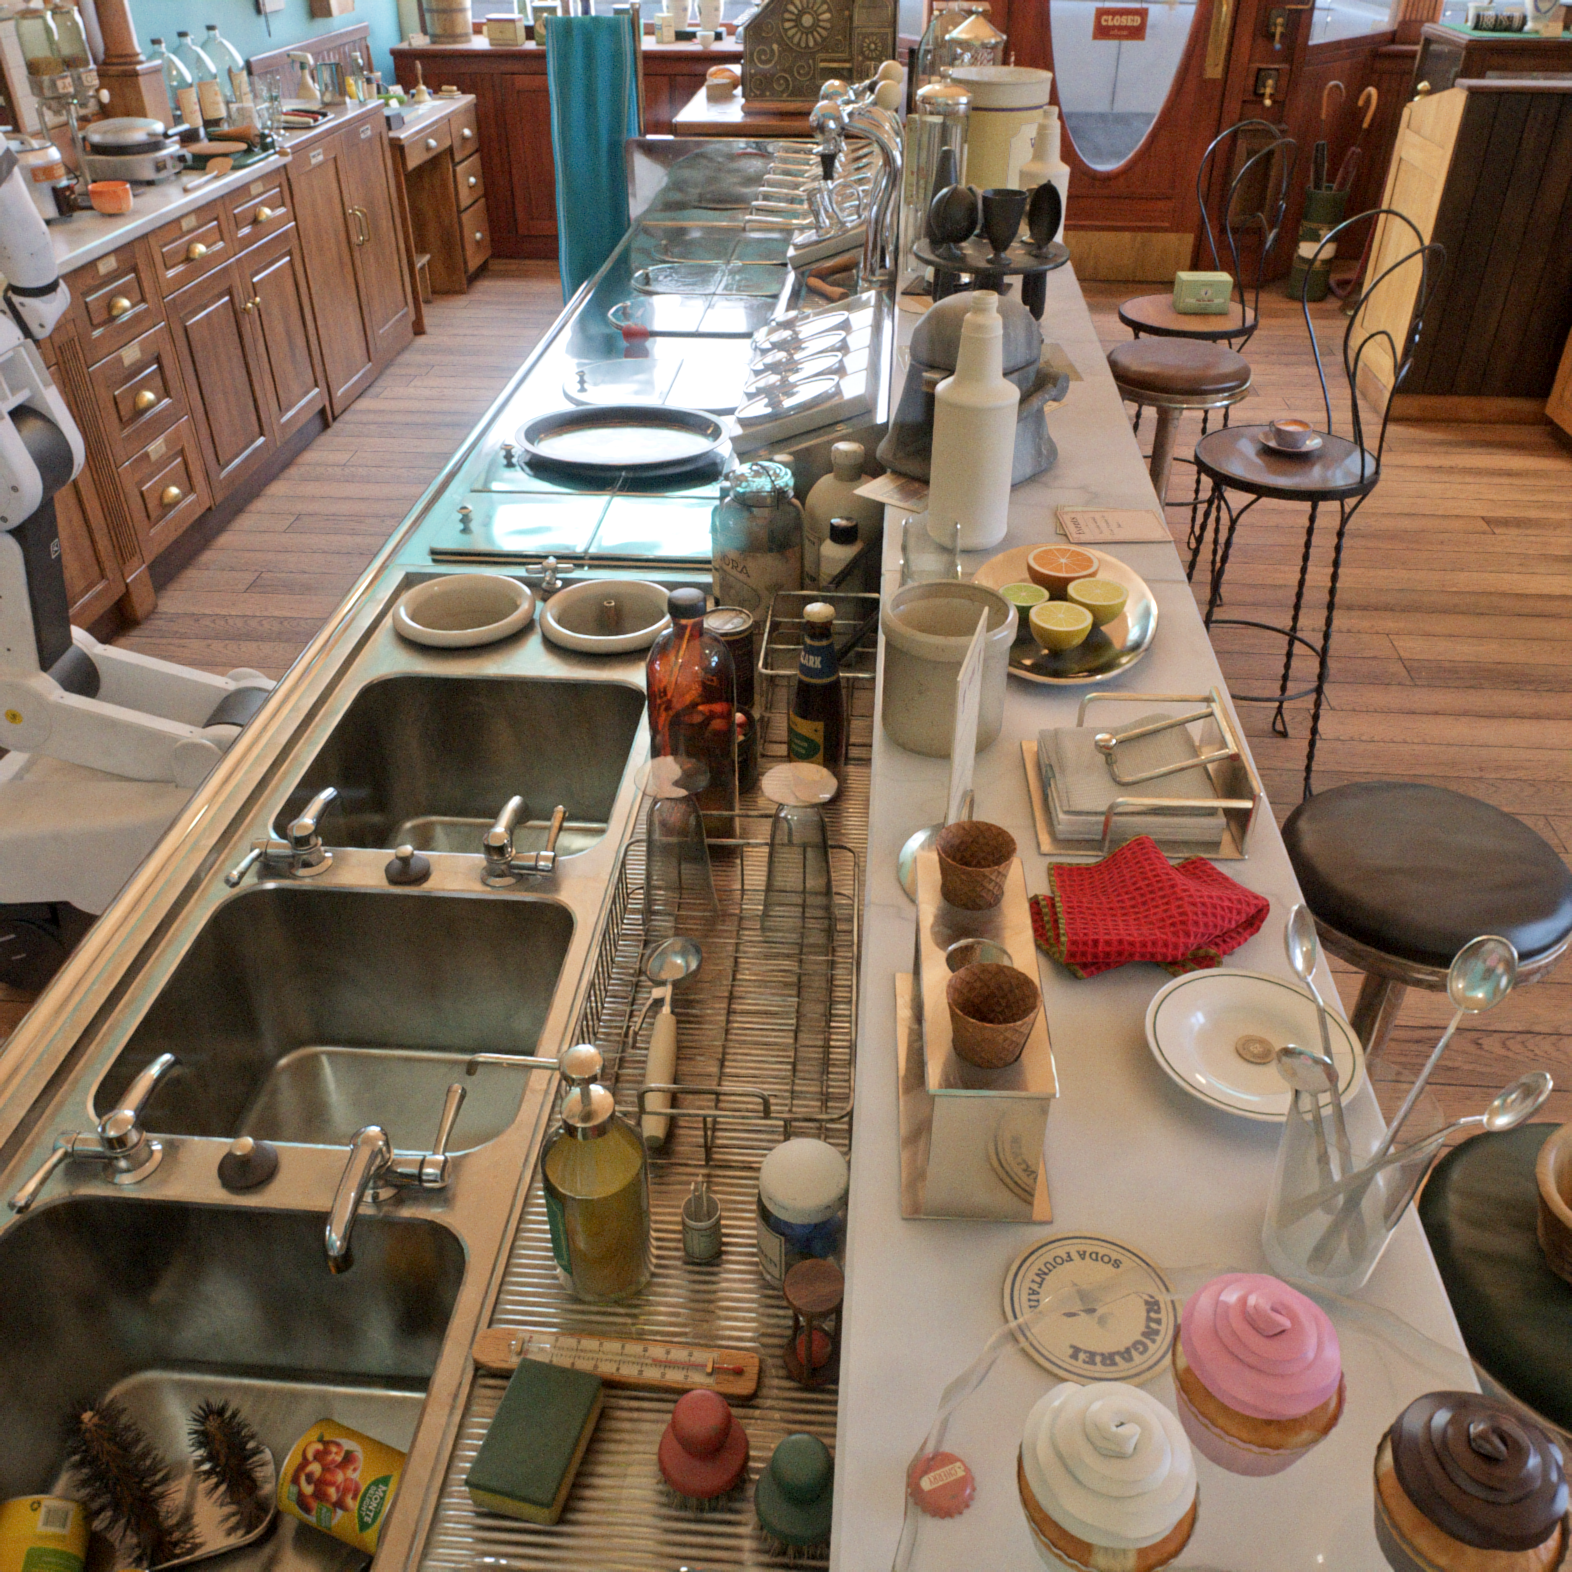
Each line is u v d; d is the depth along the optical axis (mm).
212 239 3928
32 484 2071
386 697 1827
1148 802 995
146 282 3590
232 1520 1112
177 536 3850
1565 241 4512
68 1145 1121
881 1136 804
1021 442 1608
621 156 3843
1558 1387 1018
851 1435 652
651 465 2293
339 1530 1078
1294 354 5544
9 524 2090
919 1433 653
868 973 920
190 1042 1369
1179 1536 472
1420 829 1565
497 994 1510
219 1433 1075
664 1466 888
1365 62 6286
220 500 4047
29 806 2288
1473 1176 1165
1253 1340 499
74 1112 1185
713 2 6403
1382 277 2265
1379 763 3070
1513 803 2940
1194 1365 510
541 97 6417
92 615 3417
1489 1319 1061
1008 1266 730
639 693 1787
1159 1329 695
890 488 1609
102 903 2309
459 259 6225
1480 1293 1075
